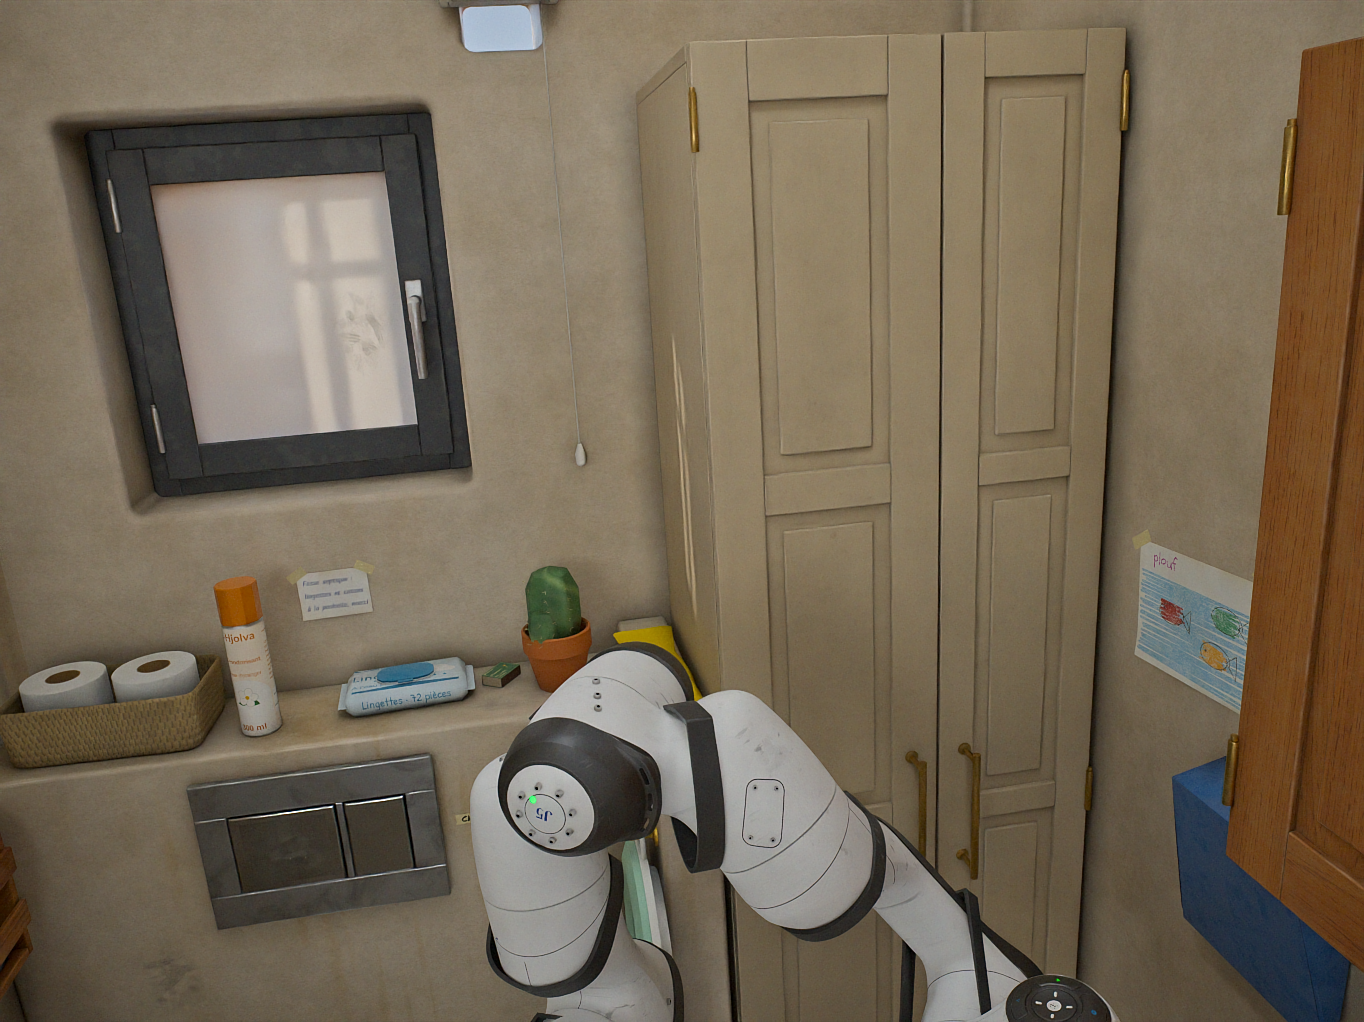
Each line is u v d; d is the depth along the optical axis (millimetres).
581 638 1512
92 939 1443
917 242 1155
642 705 782
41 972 1443
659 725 771
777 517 1220
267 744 1429
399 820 1456
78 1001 1464
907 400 1202
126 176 1469
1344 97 664
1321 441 715
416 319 1544
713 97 1078
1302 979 972
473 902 1531
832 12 1480
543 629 1489
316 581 1566
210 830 1414
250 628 1414
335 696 1568
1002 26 1424
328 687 1601
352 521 1552
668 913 1339
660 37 1449
